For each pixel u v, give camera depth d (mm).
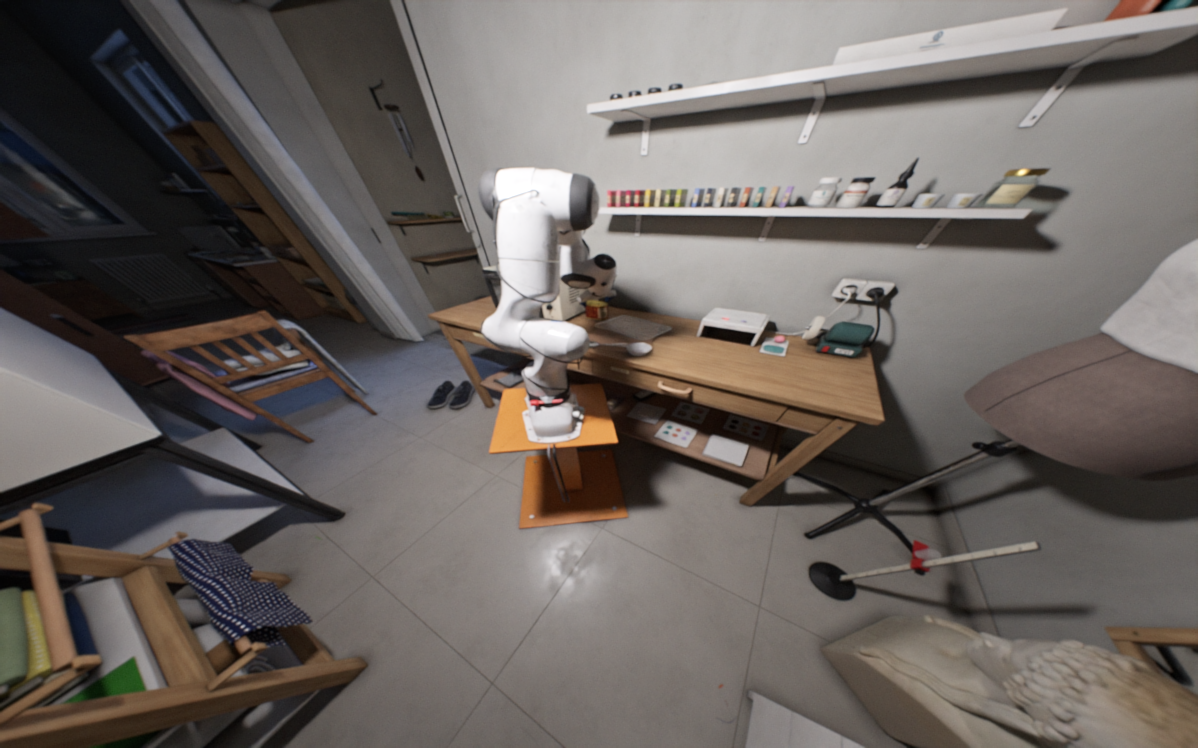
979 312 800
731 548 1082
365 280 2172
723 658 825
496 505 1245
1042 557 815
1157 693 408
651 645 851
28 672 466
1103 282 666
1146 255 615
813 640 856
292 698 686
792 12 599
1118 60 492
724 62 688
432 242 2620
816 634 868
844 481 1329
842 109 659
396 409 1824
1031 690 462
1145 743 382
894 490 1000
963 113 593
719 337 1035
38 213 2804
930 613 908
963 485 1154
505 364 2303
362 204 2015
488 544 1105
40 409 555
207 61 1296
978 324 819
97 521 987
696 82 731
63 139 2726
